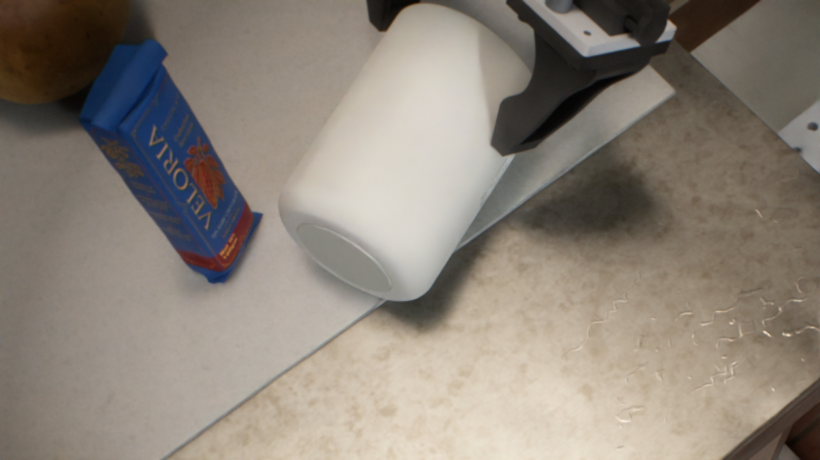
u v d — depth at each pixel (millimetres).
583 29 366
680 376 457
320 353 466
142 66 376
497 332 467
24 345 468
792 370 457
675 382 456
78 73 479
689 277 474
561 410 453
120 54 382
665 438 448
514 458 447
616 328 466
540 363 461
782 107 894
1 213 492
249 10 529
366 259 425
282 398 459
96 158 501
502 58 435
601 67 374
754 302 468
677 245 479
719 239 480
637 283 473
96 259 482
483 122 432
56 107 512
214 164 432
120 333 469
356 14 526
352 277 452
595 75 375
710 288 471
